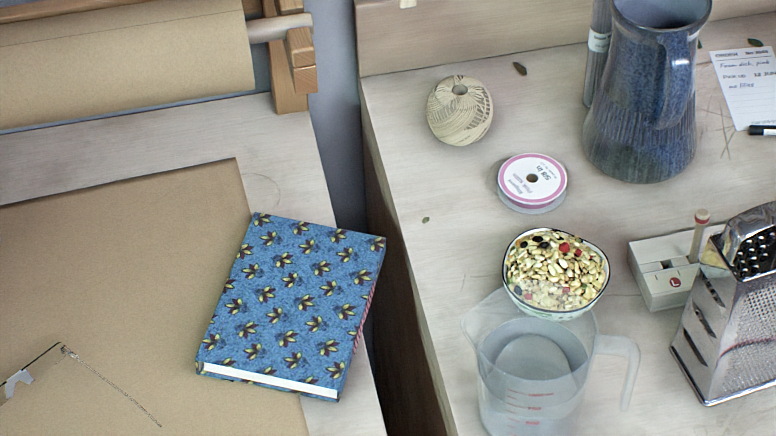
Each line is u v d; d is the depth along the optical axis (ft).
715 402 4.847
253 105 5.830
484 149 5.642
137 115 5.809
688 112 5.322
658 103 5.212
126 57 4.625
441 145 5.662
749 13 6.087
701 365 4.786
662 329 5.064
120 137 5.732
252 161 5.631
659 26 5.323
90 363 5.028
